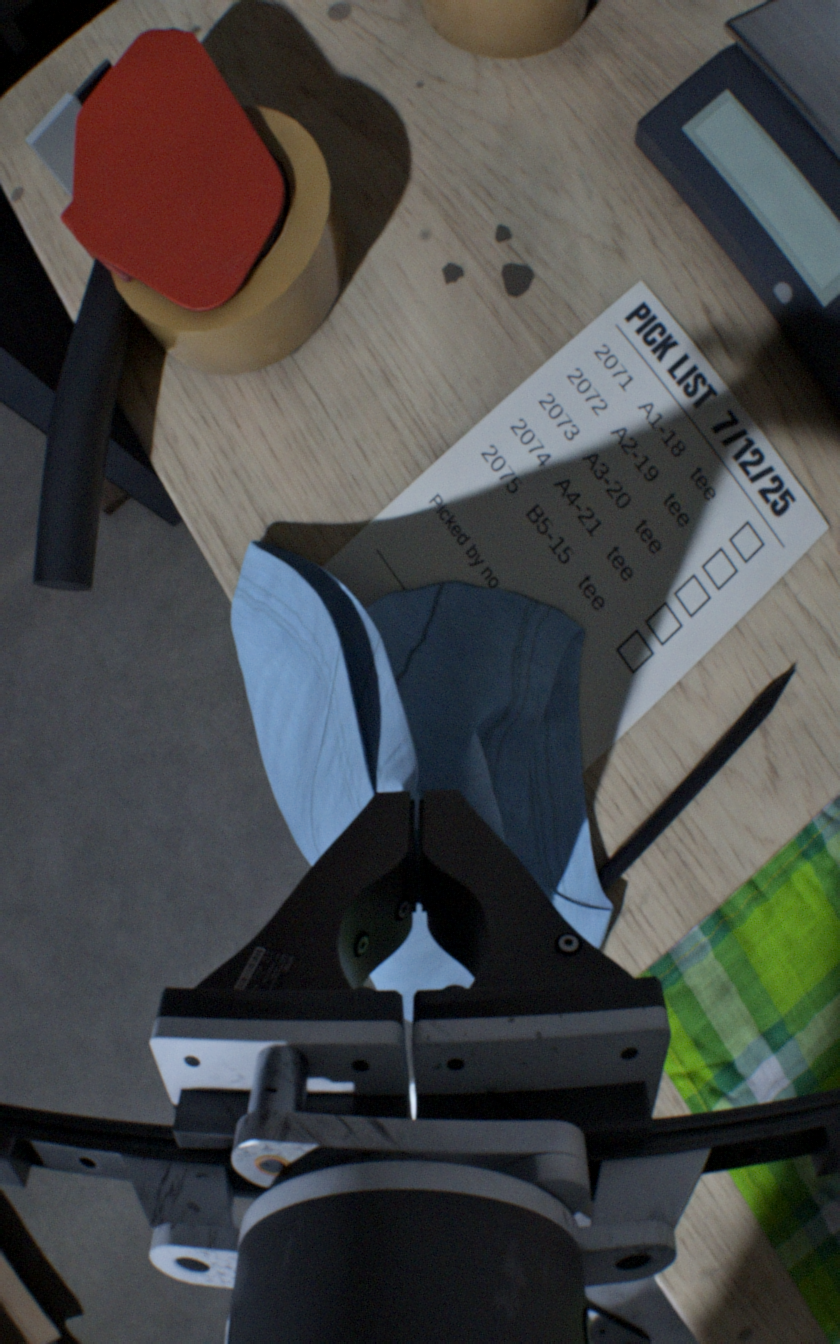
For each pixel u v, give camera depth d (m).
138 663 1.358
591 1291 0.766
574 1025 0.134
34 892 1.351
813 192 0.358
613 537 0.394
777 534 0.385
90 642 1.370
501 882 0.177
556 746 0.389
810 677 0.381
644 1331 0.755
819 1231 0.357
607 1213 0.126
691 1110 0.371
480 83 0.420
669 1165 0.132
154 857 1.332
